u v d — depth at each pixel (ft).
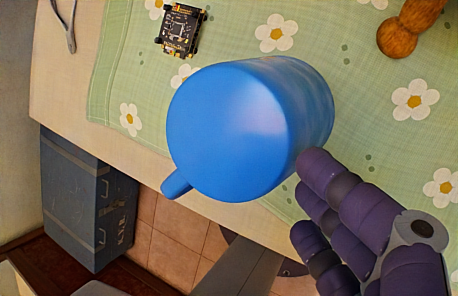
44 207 4.405
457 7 0.514
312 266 0.376
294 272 3.642
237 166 0.438
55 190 4.100
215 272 2.195
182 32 0.770
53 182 4.075
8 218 4.357
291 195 0.794
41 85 1.196
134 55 0.917
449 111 0.576
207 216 0.956
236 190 0.449
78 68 1.058
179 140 0.473
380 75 0.630
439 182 0.618
